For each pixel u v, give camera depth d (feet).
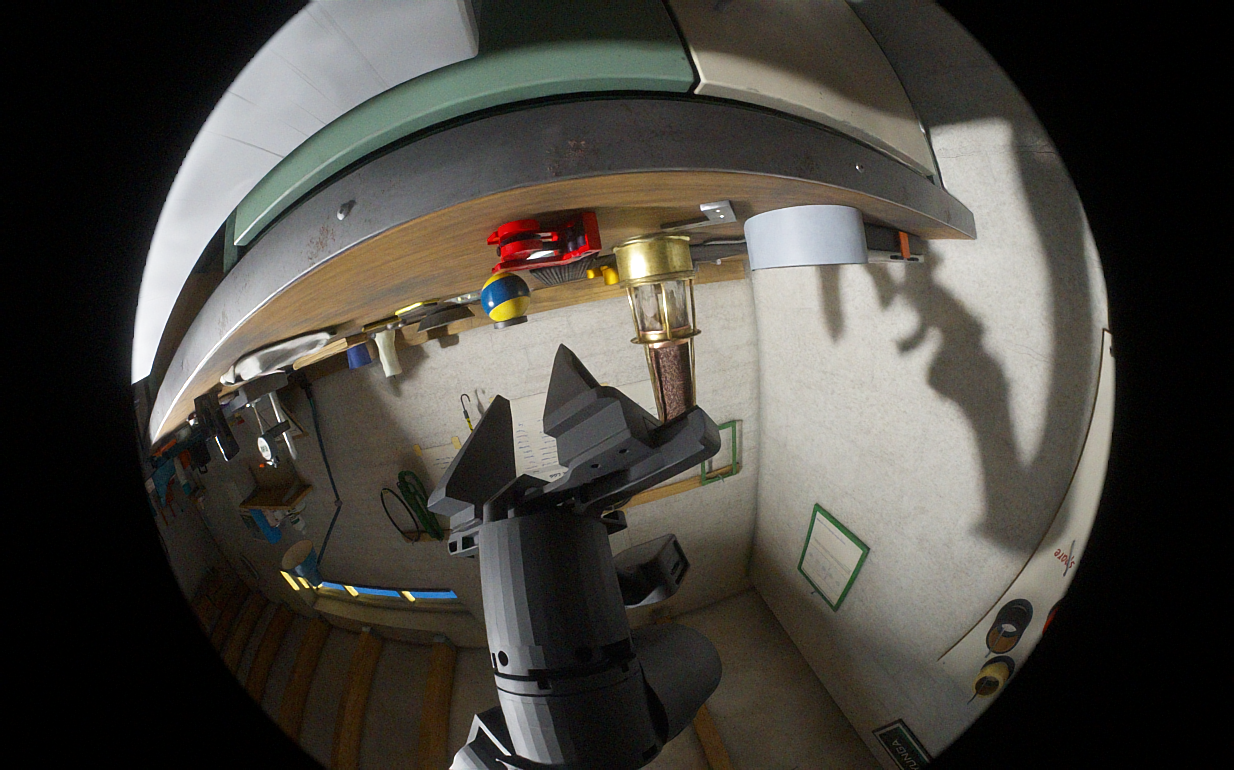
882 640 1.251
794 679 2.353
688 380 1.048
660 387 1.052
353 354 1.842
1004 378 0.621
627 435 0.293
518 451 2.810
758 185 0.427
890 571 1.403
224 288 0.191
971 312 0.788
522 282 1.000
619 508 3.164
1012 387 0.569
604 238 0.796
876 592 1.504
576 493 0.371
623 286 0.946
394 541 2.789
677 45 0.361
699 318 2.837
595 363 2.752
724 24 0.344
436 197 0.299
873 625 1.426
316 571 1.395
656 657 0.300
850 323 1.749
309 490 2.279
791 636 2.784
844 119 0.462
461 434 2.660
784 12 0.322
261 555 2.223
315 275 0.295
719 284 2.789
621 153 0.332
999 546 0.494
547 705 0.171
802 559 2.600
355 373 2.268
